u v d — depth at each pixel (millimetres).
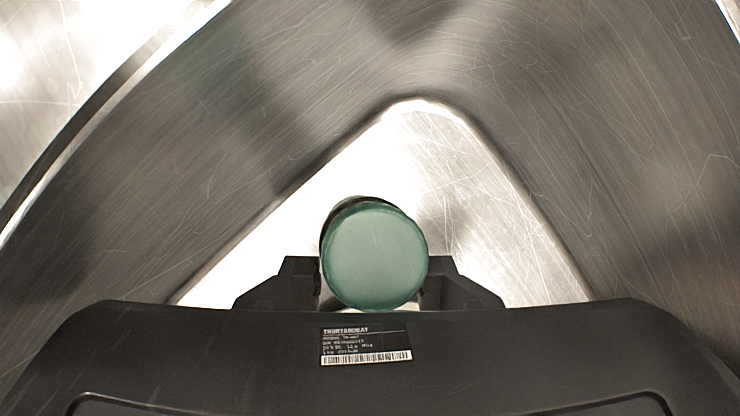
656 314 88
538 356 80
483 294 117
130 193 76
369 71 140
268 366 78
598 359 77
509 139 206
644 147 122
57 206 55
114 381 68
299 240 216
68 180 53
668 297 165
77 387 65
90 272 88
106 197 68
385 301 120
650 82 101
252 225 211
